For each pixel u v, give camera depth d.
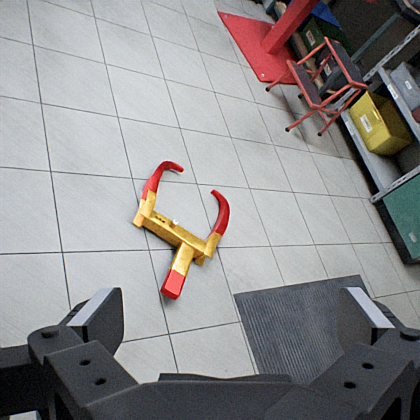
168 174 1.840
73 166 1.579
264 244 1.963
